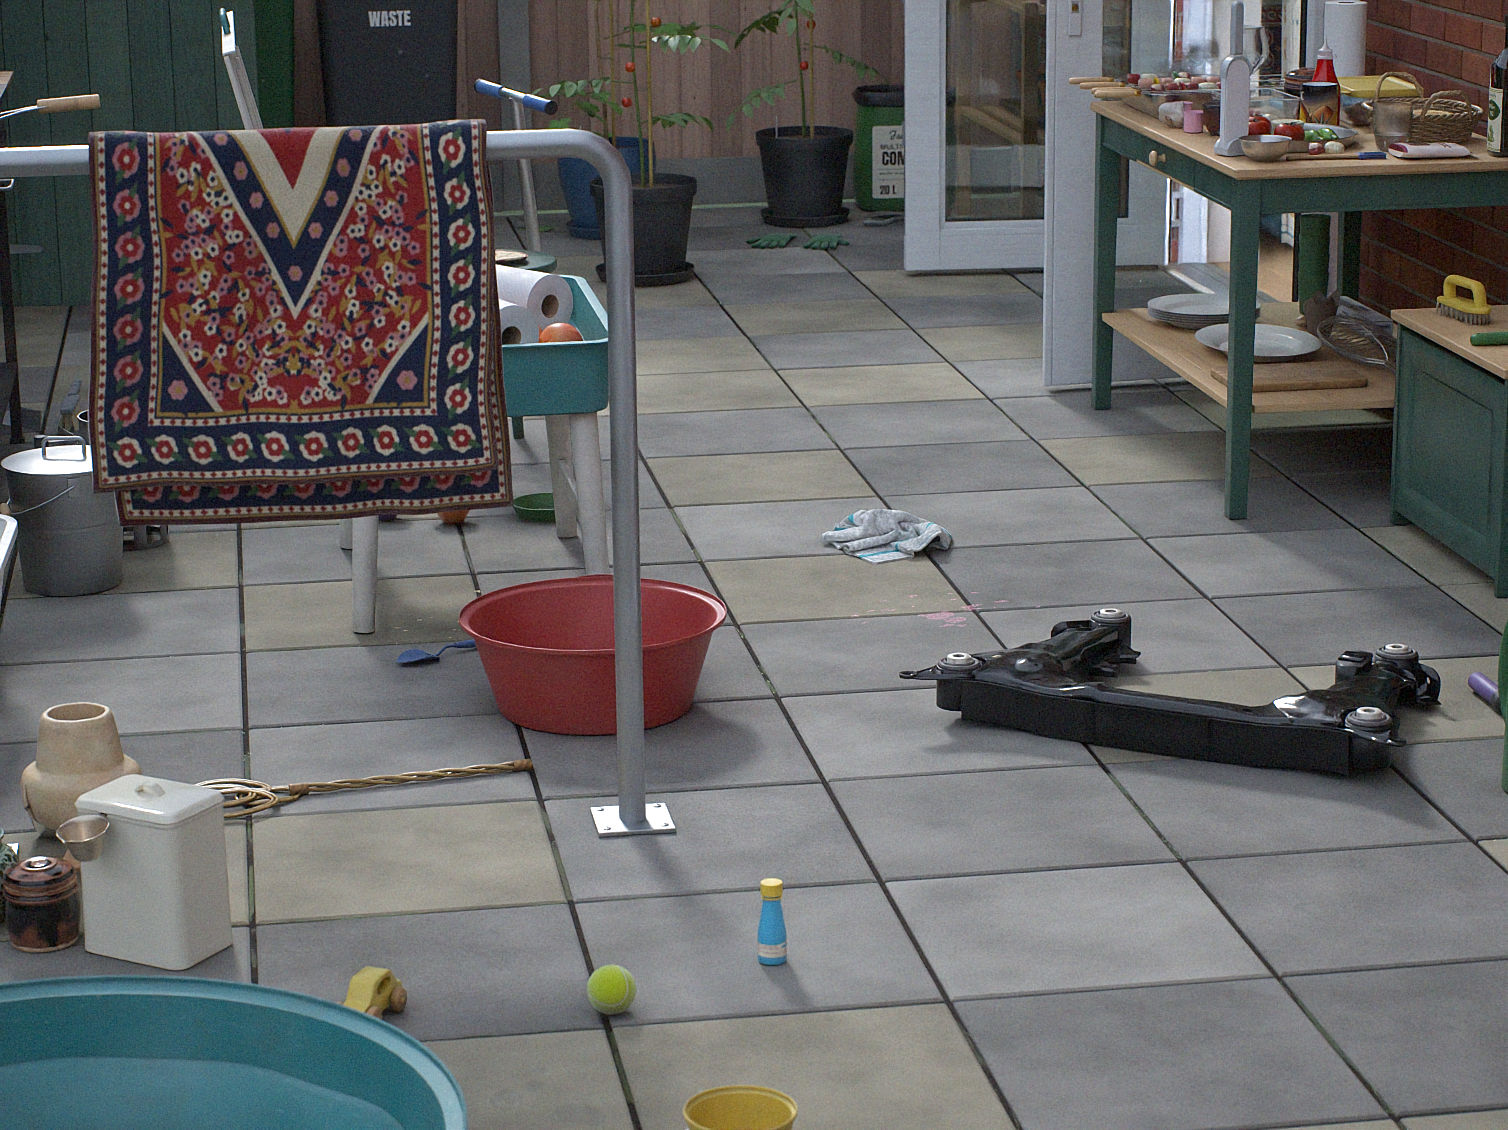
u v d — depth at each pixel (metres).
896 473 7.255
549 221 10.716
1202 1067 4.130
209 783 5.228
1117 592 6.289
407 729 5.511
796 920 4.639
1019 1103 4.032
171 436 4.750
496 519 6.895
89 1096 3.924
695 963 4.488
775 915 4.460
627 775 5.005
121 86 8.990
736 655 5.908
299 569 6.521
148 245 4.668
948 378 8.230
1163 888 4.744
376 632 6.080
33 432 7.753
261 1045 3.895
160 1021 3.923
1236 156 6.792
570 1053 4.199
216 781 5.234
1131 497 7.011
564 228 10.576
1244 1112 3.998
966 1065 4.147
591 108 10.139
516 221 10.723
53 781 4.775
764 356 8.540
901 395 8.040
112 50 8.964
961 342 8.682
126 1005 3.925
